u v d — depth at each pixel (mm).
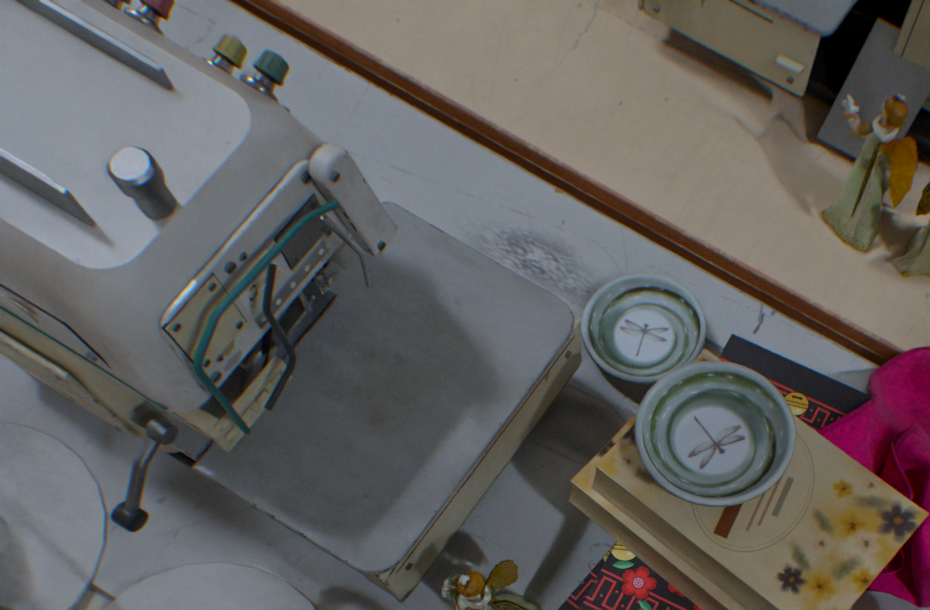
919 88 801
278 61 576
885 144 752
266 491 652
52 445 555
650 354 794
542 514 764
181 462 766
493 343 686
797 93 827
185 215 512
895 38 793
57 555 539
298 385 673
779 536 615
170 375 555
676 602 683
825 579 608
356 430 666
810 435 634
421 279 698
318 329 685
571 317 694
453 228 829
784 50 796
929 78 796
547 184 843
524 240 828
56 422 771
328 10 876
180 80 531
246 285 514
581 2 888
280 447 661
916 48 783
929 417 792
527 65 868
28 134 519
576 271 822
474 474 684
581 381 795
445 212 833
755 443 621
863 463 729
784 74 817
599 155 846
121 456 766
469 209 834
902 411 793
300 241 577
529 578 750
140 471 612
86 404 689
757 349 738
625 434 629
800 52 789
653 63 873
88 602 536
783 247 828
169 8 592
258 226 538
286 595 537
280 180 544
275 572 745
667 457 615
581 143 849
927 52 781
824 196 842
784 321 815
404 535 647
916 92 803
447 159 846
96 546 540
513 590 747
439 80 861
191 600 535
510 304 695
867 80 812
